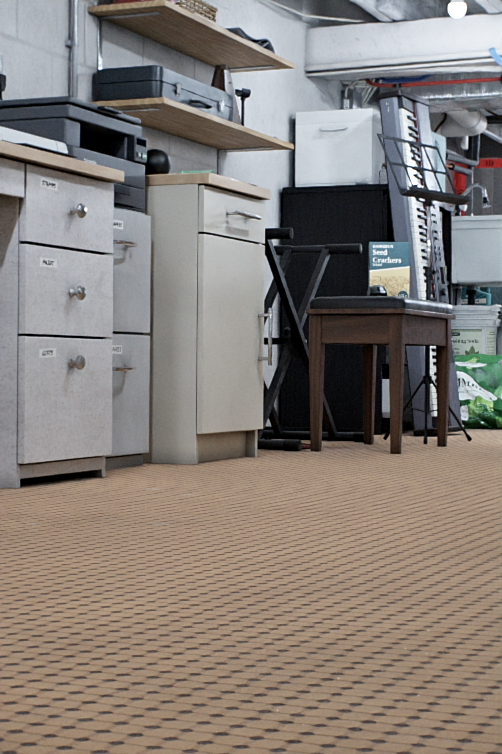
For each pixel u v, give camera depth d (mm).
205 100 5210
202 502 3121
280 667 1418
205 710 1238
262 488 3491
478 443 5661
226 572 2067
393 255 5247
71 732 1160
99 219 3725
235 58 5690
